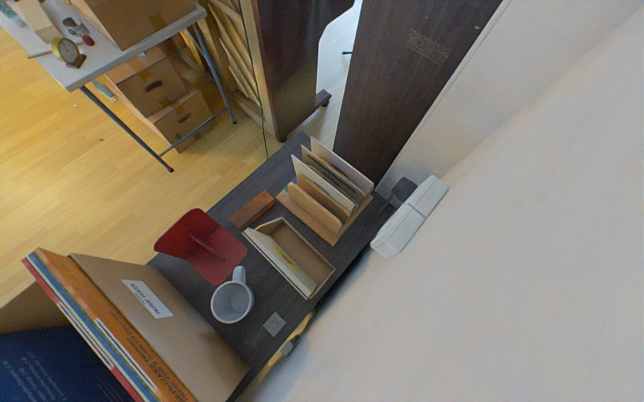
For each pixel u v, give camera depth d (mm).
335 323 359
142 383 305
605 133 127
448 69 593
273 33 979
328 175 610
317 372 252
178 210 1466
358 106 901
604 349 59
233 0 1012
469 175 328
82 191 1458
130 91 1167
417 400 100
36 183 1453
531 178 162
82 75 857
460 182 343
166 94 1305
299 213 708
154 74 1191
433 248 229
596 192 101
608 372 56
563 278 84
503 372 77
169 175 1535
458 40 536
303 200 640
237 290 631
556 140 173
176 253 591
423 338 131
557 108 223
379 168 1090
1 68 1698
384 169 1069
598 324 64
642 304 60
